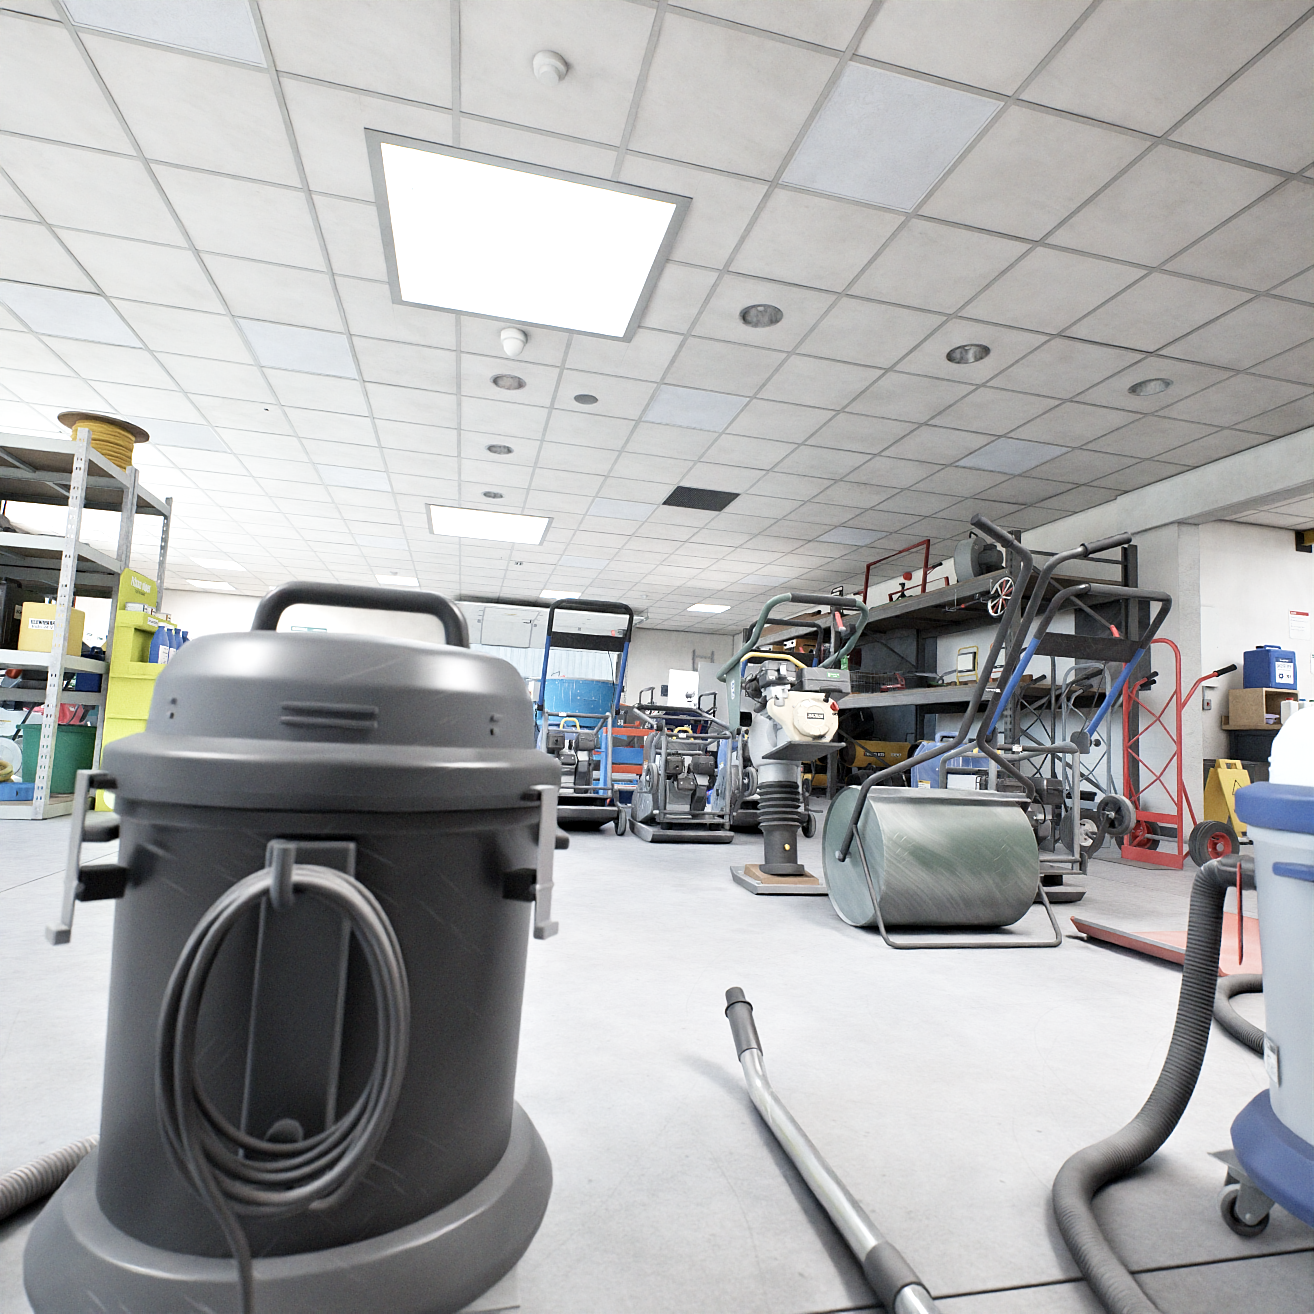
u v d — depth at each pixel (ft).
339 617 45.703
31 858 9.254
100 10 8.024
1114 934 7.286
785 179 9.942
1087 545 6.623
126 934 2.028
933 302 12.479
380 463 21.337
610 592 38.446
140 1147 1.925
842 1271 2.615
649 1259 2.629
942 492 21.477
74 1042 4.139
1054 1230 2.901
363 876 1.965
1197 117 8.684
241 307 13.646
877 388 15.522
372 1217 1.957
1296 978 2.763
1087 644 8.773
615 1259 2.620
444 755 2.070
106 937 6.121
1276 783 2.917
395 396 16.979
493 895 2.221
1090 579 19.701
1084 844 14.579
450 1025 2.101
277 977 1.845
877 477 20.531
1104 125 8.845
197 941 1.632
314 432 19.298
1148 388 15.178
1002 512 22.967
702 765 13.409
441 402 17.179
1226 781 19.572
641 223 12.886
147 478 23.628
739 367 14.916
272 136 9.630
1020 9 7.530
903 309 12.719
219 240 11.765
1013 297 12.238
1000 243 10.971
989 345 13.699
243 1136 1.747
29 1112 3.395
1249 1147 2.842
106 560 14.147
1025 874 7.521
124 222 11.441
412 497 24.324
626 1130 3.490
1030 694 21.307
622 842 13.276
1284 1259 2.794
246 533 30.004
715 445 18.904
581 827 15.204
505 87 8.727
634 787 18.427
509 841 2.282
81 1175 2.171
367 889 1.968
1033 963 6.687
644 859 11.491
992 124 8.907
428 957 2.052
